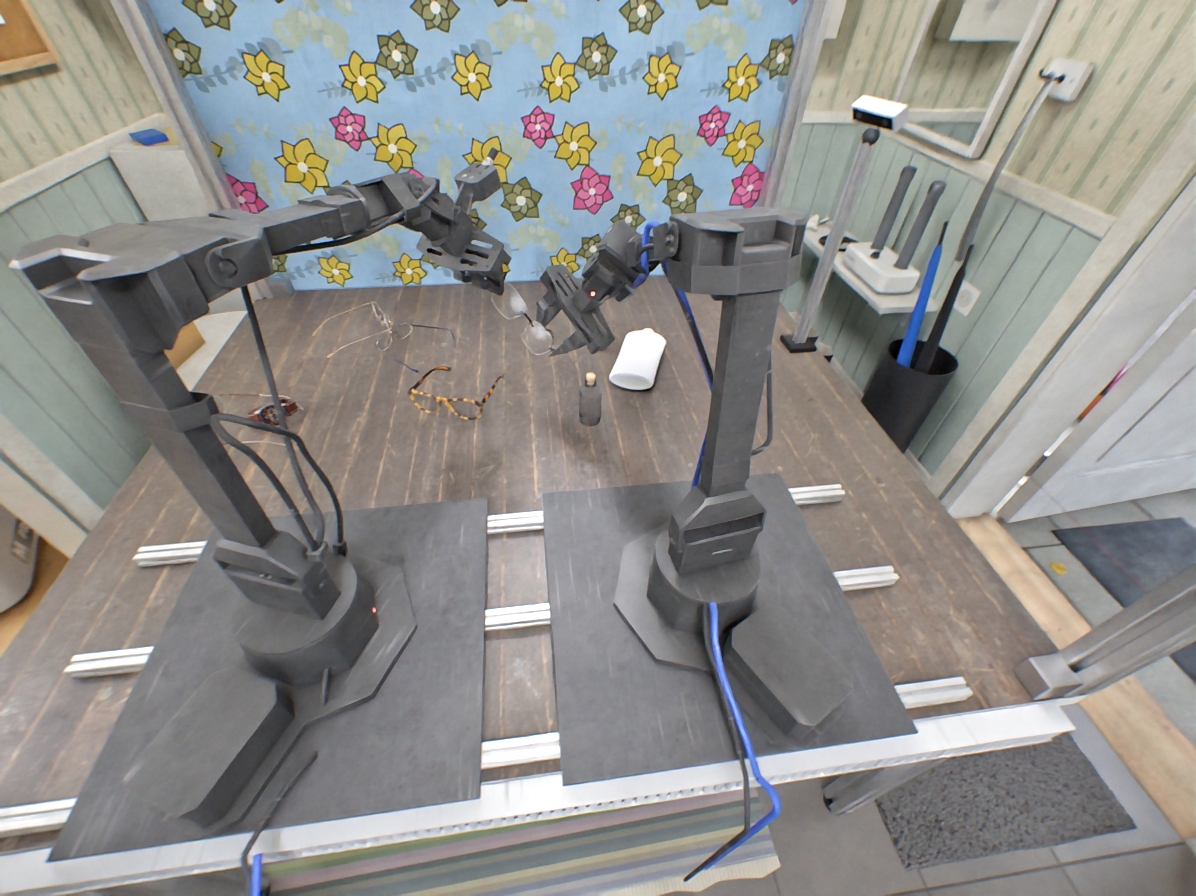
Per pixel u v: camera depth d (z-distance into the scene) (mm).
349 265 1227
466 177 654
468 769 501
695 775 526
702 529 544
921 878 1032
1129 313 1163
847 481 826
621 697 552
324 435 880
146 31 869
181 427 360
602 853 1045
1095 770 1168
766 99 1097
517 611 629
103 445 1361
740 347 419
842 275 1789
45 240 317
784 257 384
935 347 1418
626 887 1010
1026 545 1634
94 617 634
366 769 499
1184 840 1084
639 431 903
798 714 493
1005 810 1110
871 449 881
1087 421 1407
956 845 1063
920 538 746
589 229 1242
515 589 673
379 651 575
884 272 1624
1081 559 1591
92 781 488
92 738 537
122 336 312
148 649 586
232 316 1599
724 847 542
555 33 973
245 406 932
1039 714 576
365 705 541
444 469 828
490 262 650
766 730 523
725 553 564
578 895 998
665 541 603
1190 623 464
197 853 473
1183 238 1039
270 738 496
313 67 961
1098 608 1477
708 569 576
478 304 1221
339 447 860
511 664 602
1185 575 465
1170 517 1728
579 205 1200
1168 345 1215
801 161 2012
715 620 531
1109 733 1230
